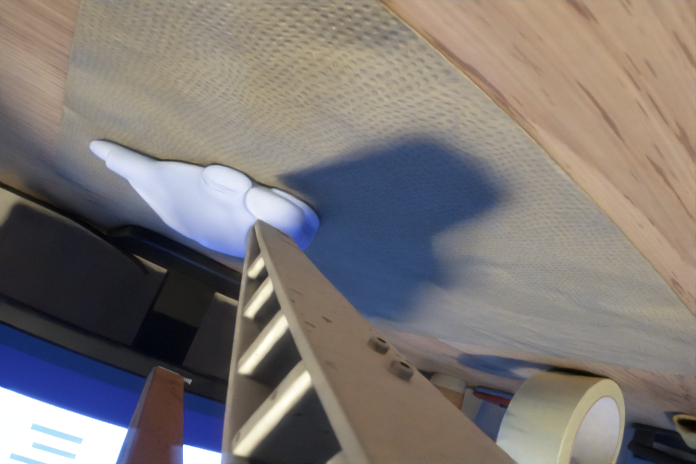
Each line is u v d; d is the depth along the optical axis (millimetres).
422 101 91
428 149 107
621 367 263
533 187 106
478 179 112
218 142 147
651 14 53
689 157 75
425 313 297
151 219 327
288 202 164
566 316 196
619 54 61
